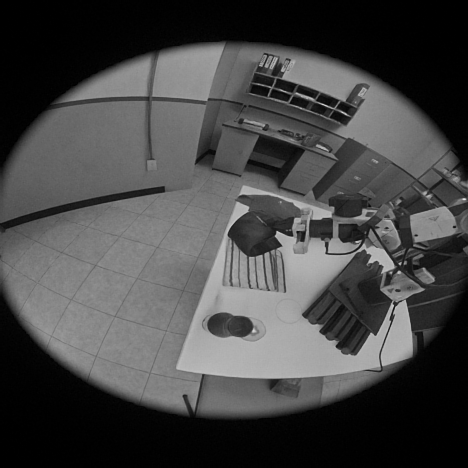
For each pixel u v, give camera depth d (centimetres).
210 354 24.1
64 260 85.7
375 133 161.1
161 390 51.8
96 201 120.6
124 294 84.6
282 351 26.7
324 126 174.4
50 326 56.4
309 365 25.0
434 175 137.9
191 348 24.2
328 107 134.8
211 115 166.5
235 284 34.0
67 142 69.0
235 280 34.8
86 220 110.8
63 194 96.9
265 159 237.8
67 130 62.7
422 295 95.3
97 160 92.0
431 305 82.6
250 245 39.4
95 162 92.4
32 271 72.3
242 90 152.3
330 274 43.7
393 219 27.1
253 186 202.2
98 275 87.3
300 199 209.5
